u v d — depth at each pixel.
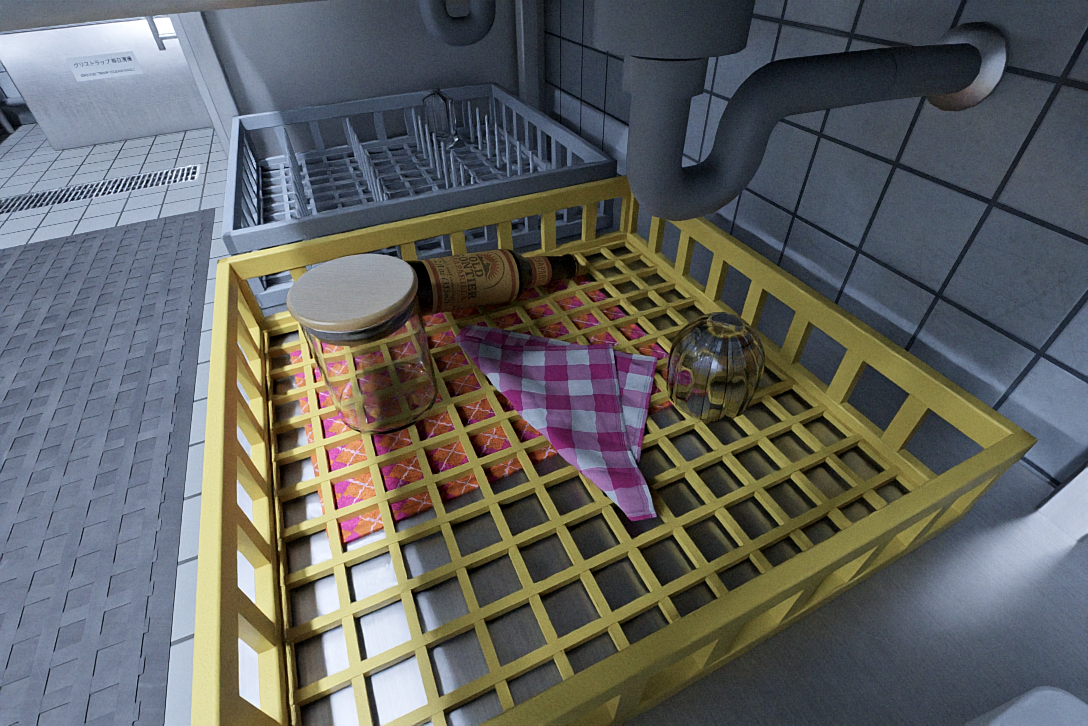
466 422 0.468
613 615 0.330
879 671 0.312
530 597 0.341
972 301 0.467
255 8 0.858
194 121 1.856
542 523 0.394
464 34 0.736
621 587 0.356
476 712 0.300
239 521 0.317
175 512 0.650
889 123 0.489
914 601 0.344
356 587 0.358
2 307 1.003
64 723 0.472
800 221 0.622
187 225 1.263
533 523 0.395
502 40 1.054
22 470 0.697
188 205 1.365
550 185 0.676
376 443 0.451
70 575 0.583
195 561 0.602
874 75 0.357
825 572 0.273
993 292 0.448
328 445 0.442
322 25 0.912
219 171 1.548
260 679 0.294
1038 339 0.426
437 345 0.552
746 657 0.321
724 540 0.382
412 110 0.941
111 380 0.835
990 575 0.356
